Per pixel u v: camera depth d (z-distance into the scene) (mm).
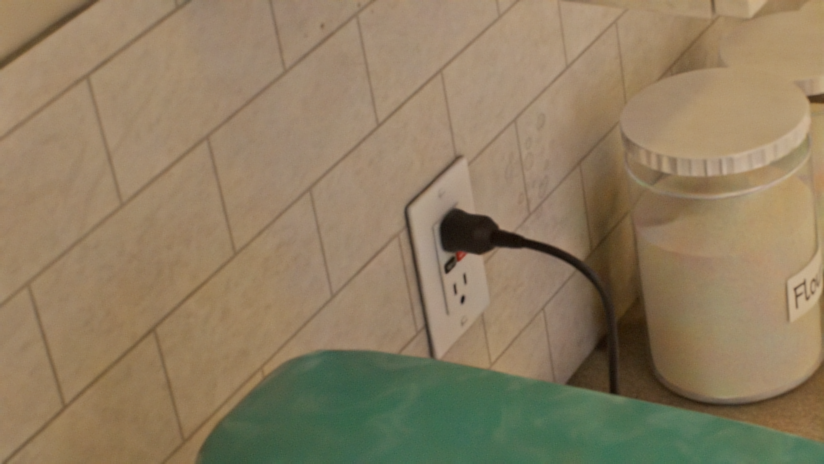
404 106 1368
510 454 955
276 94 1247
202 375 1227
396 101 1359
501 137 1481
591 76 1582
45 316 1103
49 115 1082
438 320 1436
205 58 1184
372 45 1325
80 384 1135
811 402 1570
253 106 1229
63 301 1113
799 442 939
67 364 1124
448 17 1397
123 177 1139
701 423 958
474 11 1424
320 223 1306
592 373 1630
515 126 1496
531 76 1504
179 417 1214
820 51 1644
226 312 1237
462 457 957
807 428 1545
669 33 1684
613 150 1632
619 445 951
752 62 1641
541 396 988
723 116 1514
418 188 1398
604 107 1608
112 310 1149
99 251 1132
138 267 1162
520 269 1534
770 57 1645
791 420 1555
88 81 1104
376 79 1335
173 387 1205
